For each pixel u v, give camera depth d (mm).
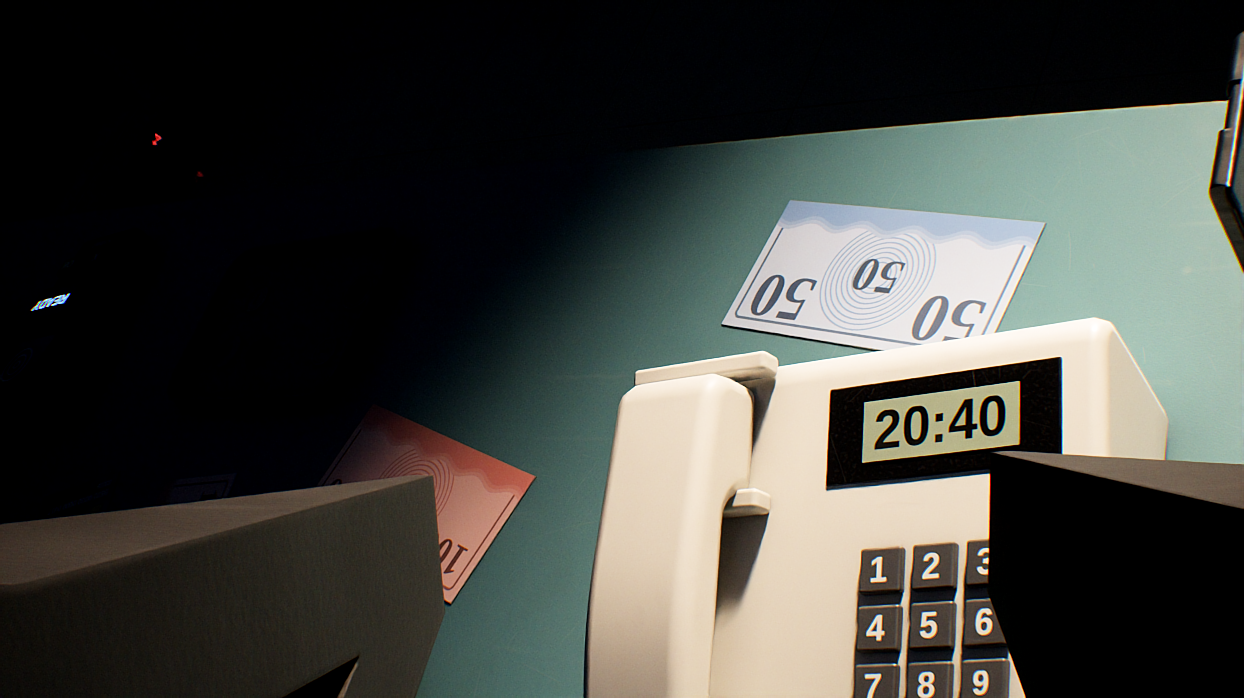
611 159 860
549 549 709
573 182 868
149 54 3607
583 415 749
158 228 1164
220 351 983
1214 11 1905
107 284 1106
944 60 2166
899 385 545
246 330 982
